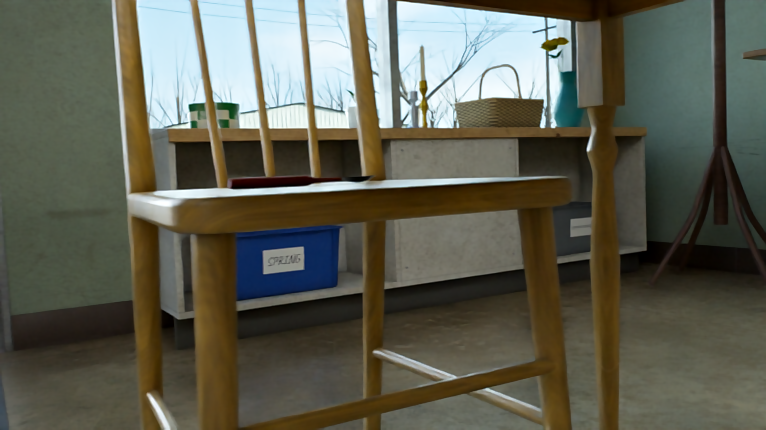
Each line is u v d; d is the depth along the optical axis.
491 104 2.435
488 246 2.367
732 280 2.541
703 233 2.829
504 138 2.391
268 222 0.534
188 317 1.827
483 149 2.343
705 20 2.758
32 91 1.928
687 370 1.483
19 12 1.905
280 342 1.886
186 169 2.148
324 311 2.085
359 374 1.555
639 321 1.954
